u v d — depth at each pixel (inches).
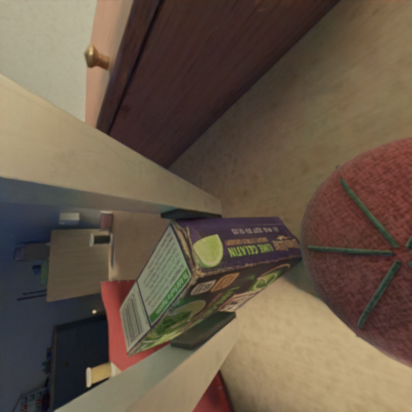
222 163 6.57
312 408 3.99
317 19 4.22
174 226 3.07
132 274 13.02
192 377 2.30
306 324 4.17
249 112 5.75
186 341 2.56
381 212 2.15
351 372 3.52
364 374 3.38
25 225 46.11
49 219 43.94
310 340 4.09
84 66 12.65
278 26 4.25
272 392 4.70
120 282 13.28
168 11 3.74
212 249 2.92
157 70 4.82
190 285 2.63
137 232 12.71
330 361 3.79
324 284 2.62
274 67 5.16
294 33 4.43
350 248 2.35
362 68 3.64
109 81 4.99
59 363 72.71
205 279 2.65
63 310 89.89
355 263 2.31
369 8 3.61
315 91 4.29
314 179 4.20
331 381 3.75
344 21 3.92
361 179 2.35
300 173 4.45
